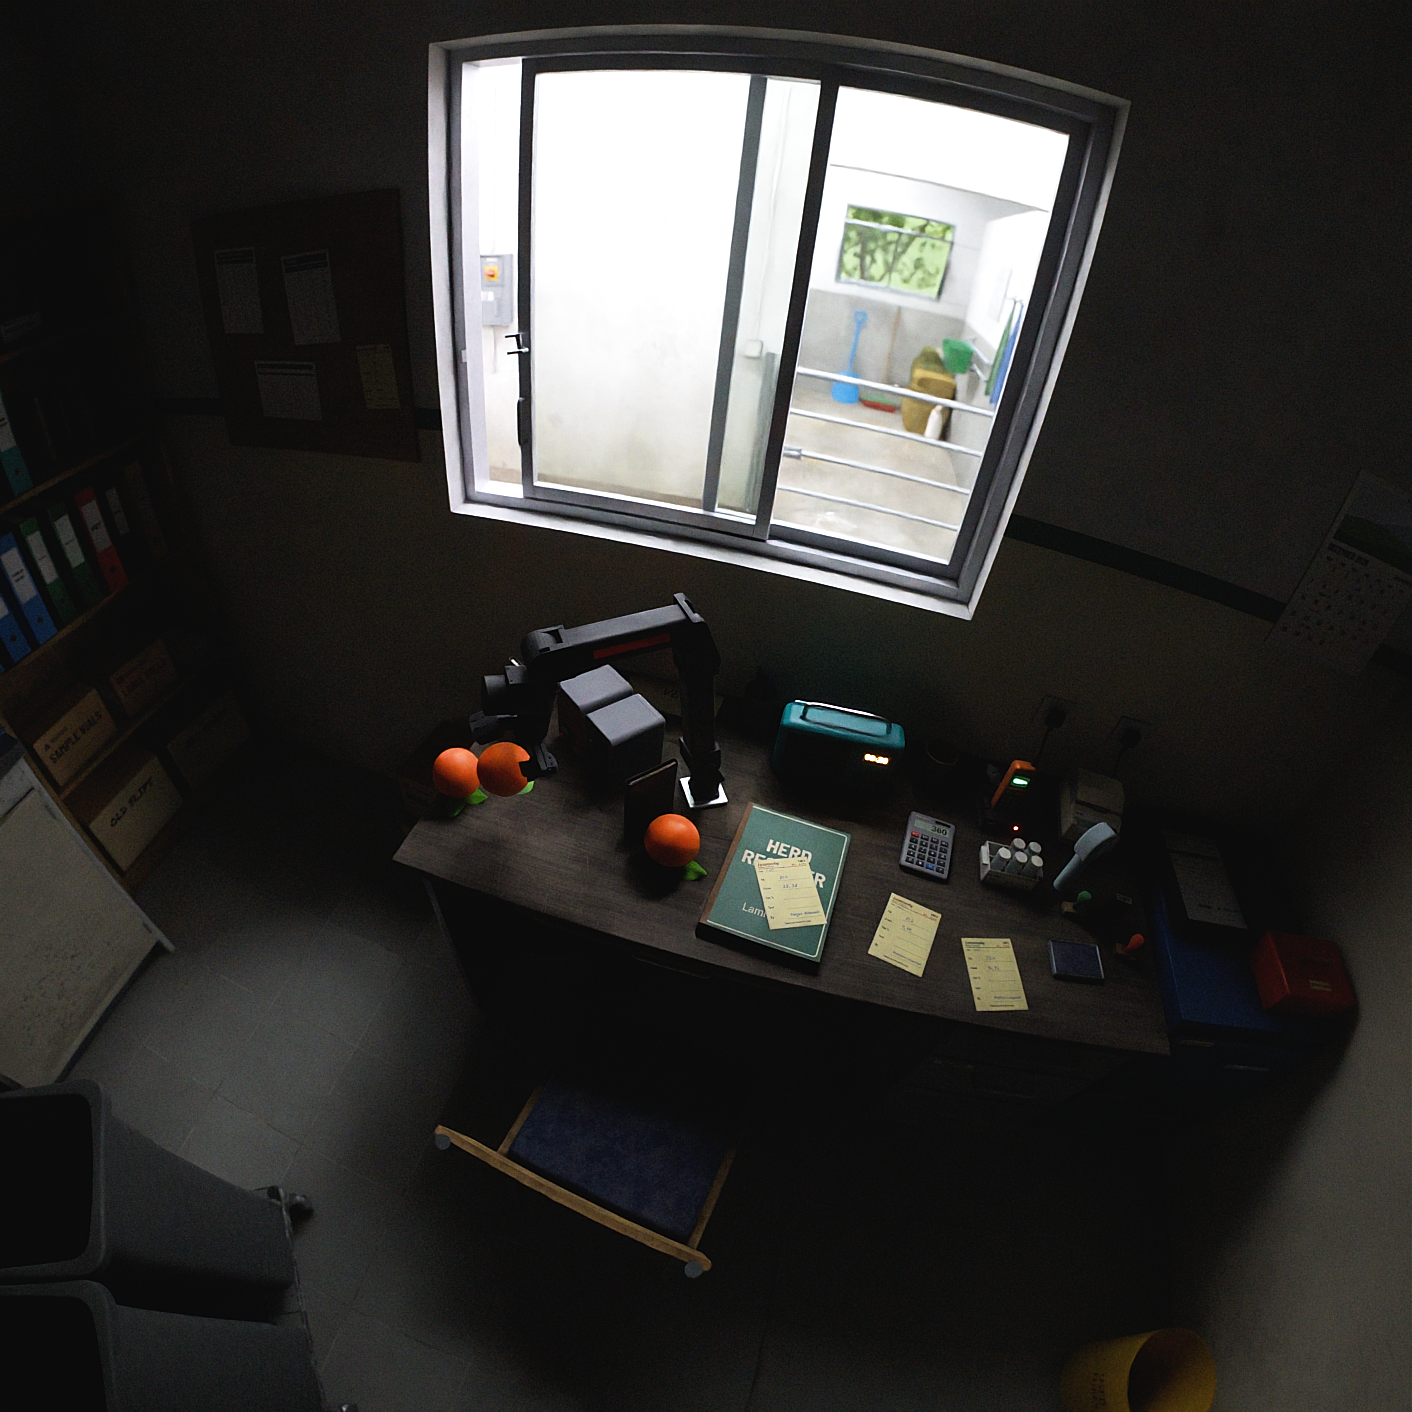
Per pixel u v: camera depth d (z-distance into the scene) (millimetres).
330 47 813
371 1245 1147
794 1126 1486
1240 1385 730
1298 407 822
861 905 1162
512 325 3055
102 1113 602
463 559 1540
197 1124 1259
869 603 1336
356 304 1159
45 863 1133
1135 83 616
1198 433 922
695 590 1431
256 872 1866
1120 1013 999
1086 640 1239
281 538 1654
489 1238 1210
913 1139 1464
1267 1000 1013
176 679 1788
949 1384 991
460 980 1708
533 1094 1115
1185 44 546
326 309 1177
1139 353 880
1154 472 992
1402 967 857
